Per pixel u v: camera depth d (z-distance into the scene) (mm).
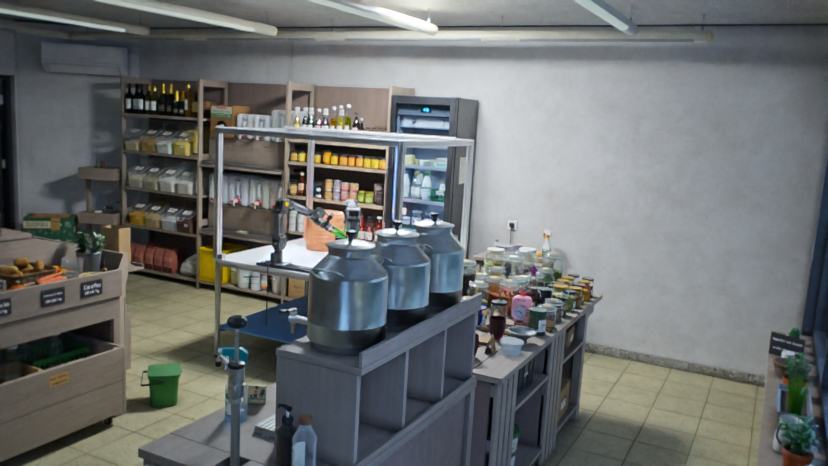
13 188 7777
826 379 3760
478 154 6071
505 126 5934
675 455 4053
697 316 5420
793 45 4926
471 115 5898
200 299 6736
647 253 5533
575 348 4199
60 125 7711
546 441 3851
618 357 5721
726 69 5133
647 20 5106
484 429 3062
